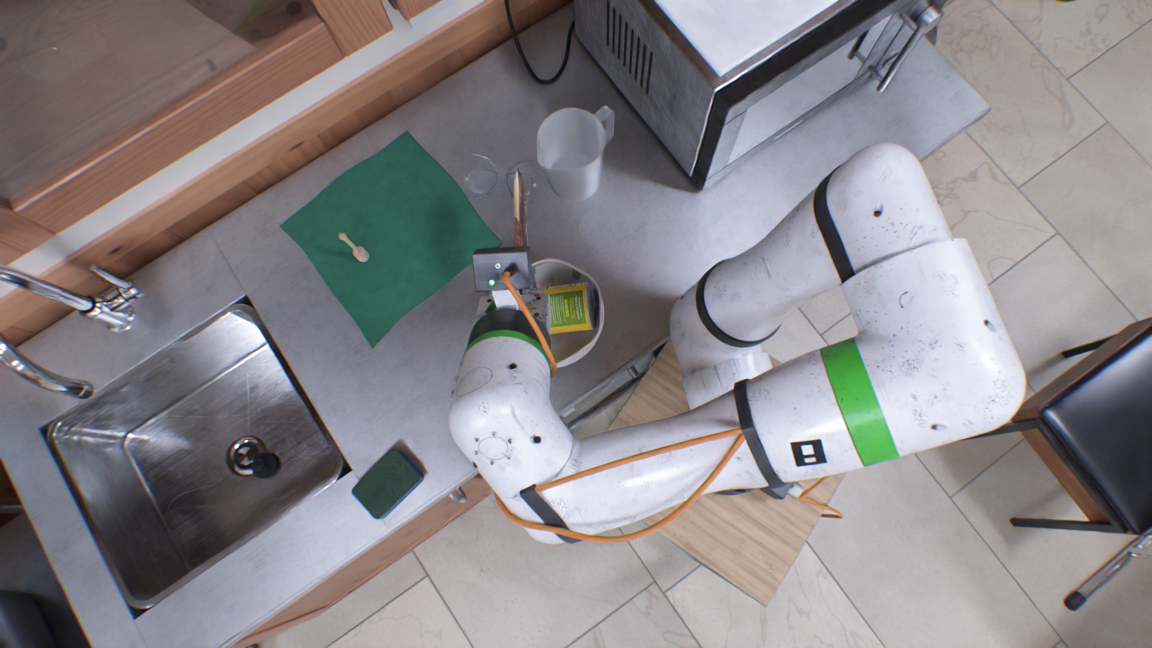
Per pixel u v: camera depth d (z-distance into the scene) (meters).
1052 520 1.794
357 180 1.275
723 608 1.934
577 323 1.121
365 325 1.210
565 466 0.762
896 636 1.909
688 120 1.115
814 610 1.929
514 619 1.935
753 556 1.198
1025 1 2.379
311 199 1.269
